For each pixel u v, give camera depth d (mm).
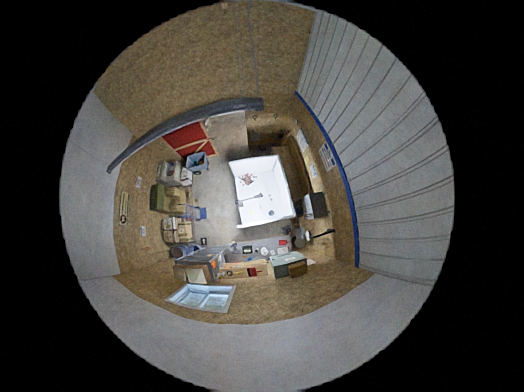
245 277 1849
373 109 524
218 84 1567
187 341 257
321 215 1983
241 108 707
